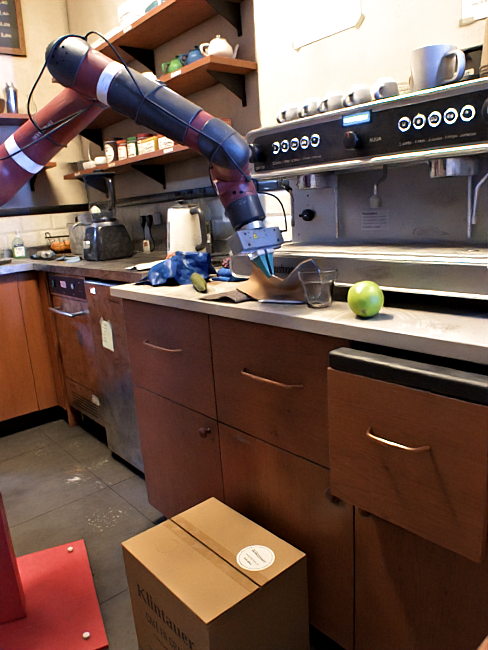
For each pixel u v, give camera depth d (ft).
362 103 3.706
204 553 3.714
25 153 4.045
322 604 3.835
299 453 3.690
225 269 5.152
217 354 4.230
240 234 3.622
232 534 3.918
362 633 3.553
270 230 3.832
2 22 9.277
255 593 3.310
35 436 8.649
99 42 8.227
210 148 3.324
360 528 3.367
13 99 9.189
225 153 3.337
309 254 3.769
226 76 6.457
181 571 3.536
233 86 6.550
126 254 7.925
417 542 3.021
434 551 2.936
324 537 3.663
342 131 3.648
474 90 2.890
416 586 3.091
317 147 3.851
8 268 8.197
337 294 3.957
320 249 3.958
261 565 3.542
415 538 3.027
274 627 3.494
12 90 9.142
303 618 3.707
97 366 7.349
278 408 3.770
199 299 4.172
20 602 4.489
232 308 3.791
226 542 3.826
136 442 6.846
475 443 2.343
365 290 3.024
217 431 4.467
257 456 4.090
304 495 3.741
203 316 4.275
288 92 6.111
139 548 3.818
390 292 3.887
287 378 3.628
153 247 9.082
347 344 3.142
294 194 4.825
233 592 3.301
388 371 2.643
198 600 3.250
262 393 3.879
